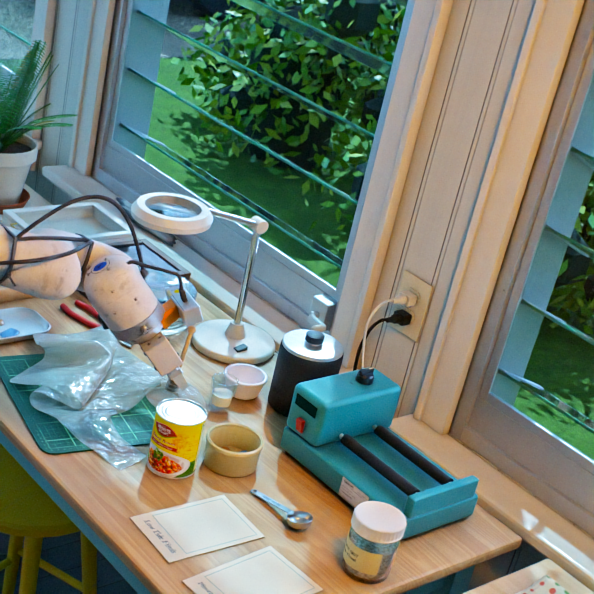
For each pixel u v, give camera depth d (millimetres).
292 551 1769
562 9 1811
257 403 2127
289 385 2076
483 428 2089
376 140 2188
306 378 2061
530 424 2012
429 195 2093
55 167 2919
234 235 2540
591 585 1839
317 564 1753
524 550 2045
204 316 2388
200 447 1968
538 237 1944
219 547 1741
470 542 1875
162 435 1847
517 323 2006
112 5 2728
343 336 2285
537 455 2007
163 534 1744
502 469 2059
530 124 1886
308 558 1762
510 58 1920
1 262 1529
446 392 2104
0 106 2798
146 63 2829
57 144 3013
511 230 1963
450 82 2021
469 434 2105
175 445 1847
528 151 1897
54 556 2788
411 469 1937
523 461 2032
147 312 1663
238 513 1823
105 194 2827
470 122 2001
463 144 2019
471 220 1996
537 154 1909
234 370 2155
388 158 2129
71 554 2806
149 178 2748
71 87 2925
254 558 1734
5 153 2767
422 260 2128
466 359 2061
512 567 2071
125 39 2744
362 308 2226
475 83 1981
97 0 2753
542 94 1861
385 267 2200
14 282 1592
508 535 1911
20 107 2757
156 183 2729
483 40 1956
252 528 1797
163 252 2528
